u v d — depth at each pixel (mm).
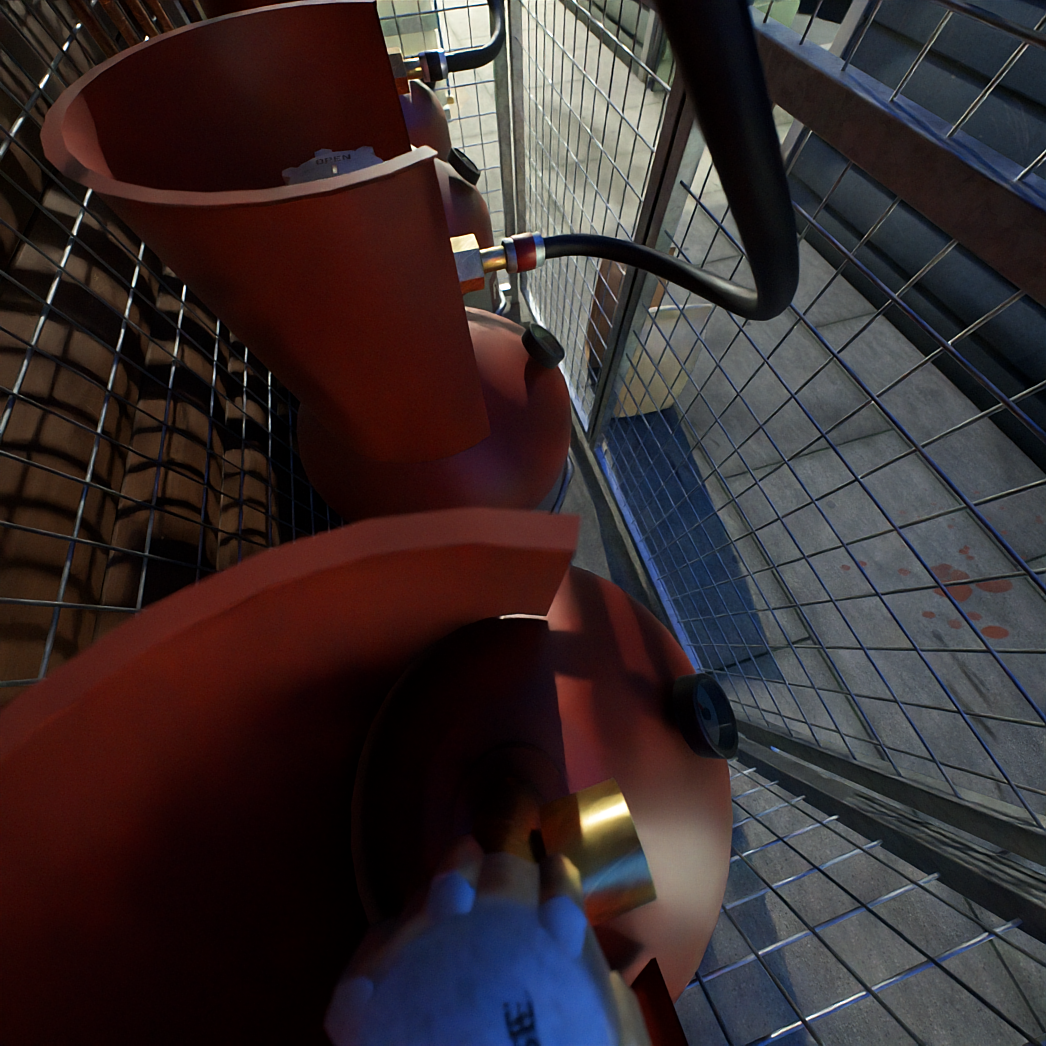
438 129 622
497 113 813
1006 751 702
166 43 179
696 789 209
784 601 827
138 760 78
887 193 1098
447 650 230
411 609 126
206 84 196
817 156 1248
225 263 139
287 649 96
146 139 181
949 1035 557
